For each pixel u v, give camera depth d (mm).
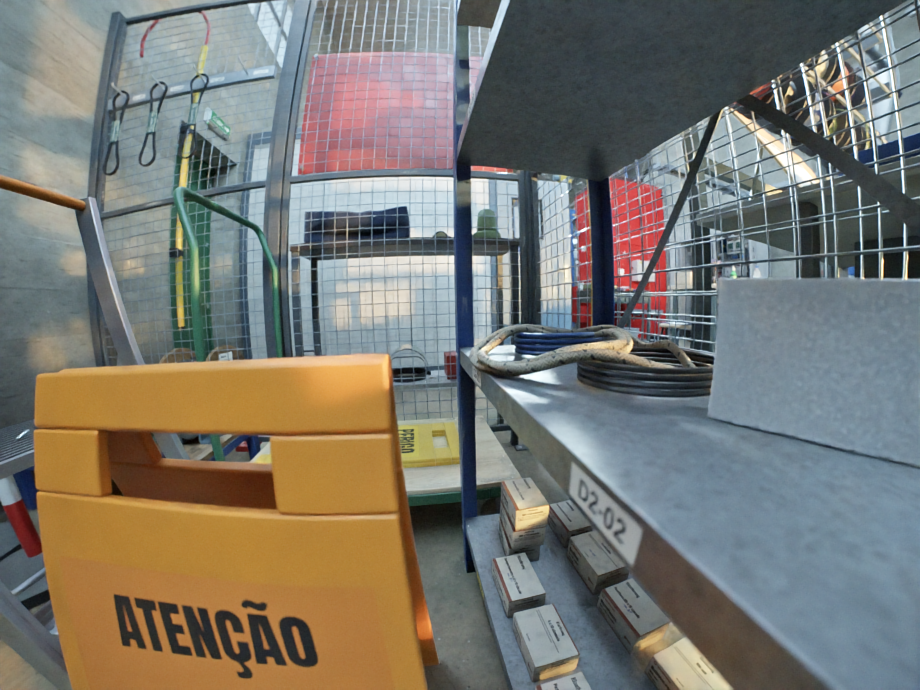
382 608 144
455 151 536
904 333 86
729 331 174
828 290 117
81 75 644
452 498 733
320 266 2553
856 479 87
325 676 129
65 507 108
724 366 179
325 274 2561
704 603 66
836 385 117
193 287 553
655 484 121
